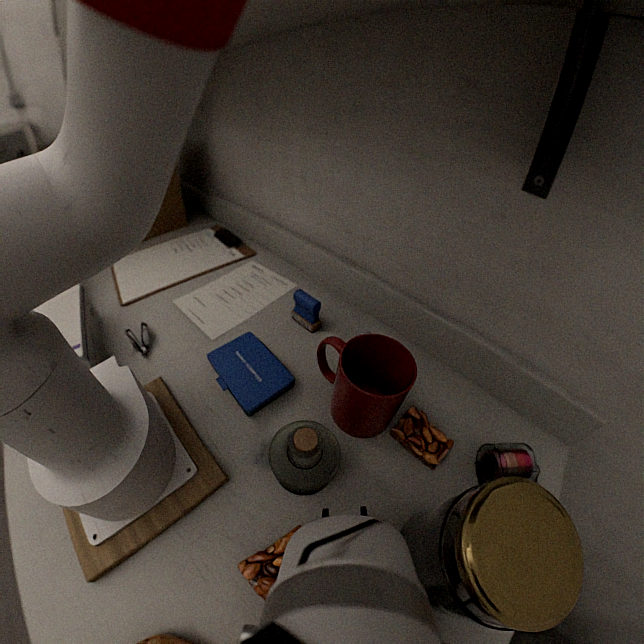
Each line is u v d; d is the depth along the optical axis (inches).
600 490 9.85
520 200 9.22
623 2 3.15
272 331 16.25
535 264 9.78
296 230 21.61
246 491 9.19
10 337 3.85
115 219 4.48
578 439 9.53
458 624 5.43
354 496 9.22
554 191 8.05
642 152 5.17
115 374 9.12
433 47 8.56
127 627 4.91
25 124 48.32
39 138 61.13
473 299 12.87
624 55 4.24
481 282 12.16
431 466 9.90
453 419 11.86
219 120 22.74
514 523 4.15
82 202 3.99
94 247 4.60
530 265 9.98
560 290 9.30
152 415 8.45
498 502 4.56
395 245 15.23
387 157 12.99
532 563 3.46
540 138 7.49
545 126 7.16
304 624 2.27
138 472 6.85
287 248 21.65
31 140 51.60
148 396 10.31
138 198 4.26
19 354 3.95
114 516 6.68
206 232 26.91
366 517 5.10
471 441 10.90
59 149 3.64
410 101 10.61
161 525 7.44
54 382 4.76
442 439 10.48
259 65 15.95
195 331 15.88
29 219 3.36
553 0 4.54
